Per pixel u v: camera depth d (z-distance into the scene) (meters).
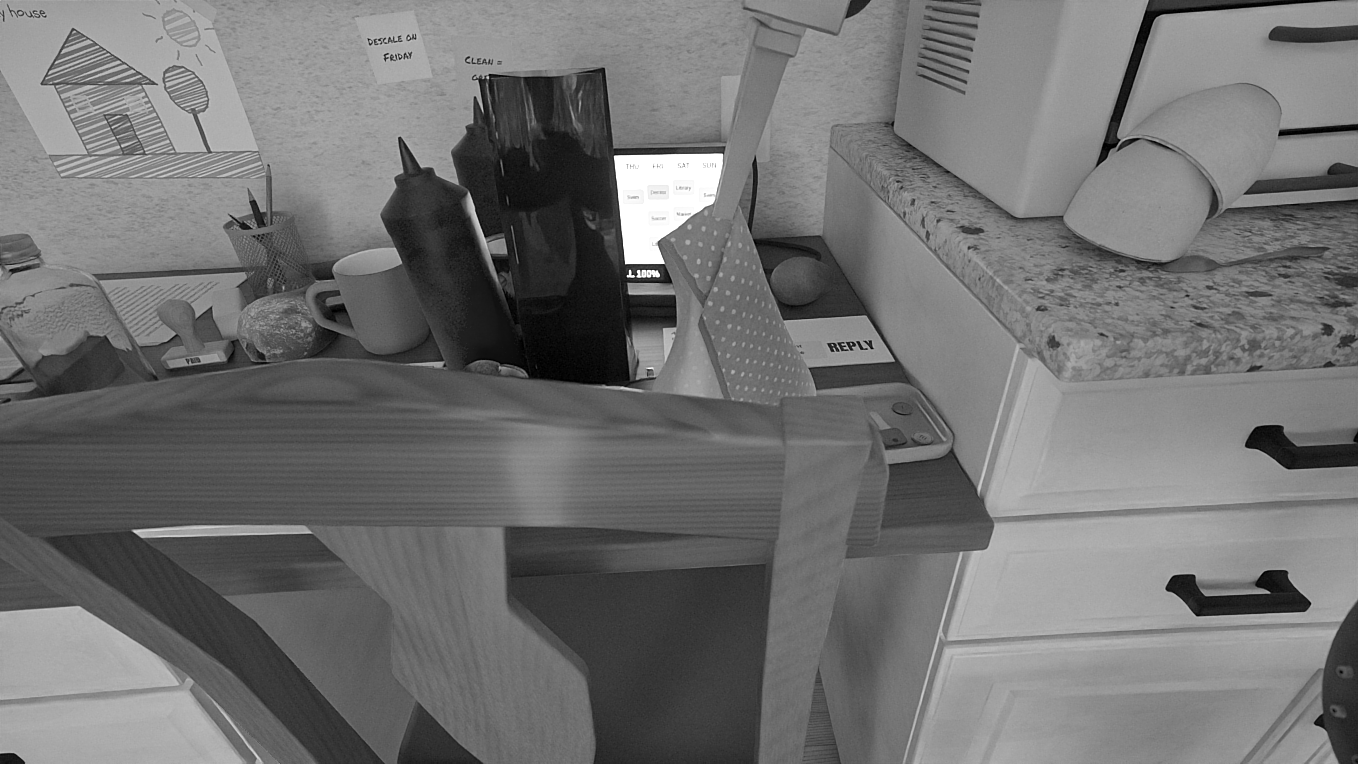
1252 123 0.420
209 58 0.836
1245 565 0.545
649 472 0.246
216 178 0.916
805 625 0.332
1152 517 0.519
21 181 0.911
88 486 0.267
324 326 0.706
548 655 0.372
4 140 0.882
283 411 0.229
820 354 0.690
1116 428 0.459
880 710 0.820
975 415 0.509
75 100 0.858
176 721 0.611
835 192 0.901
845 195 0.851
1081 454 0.471
